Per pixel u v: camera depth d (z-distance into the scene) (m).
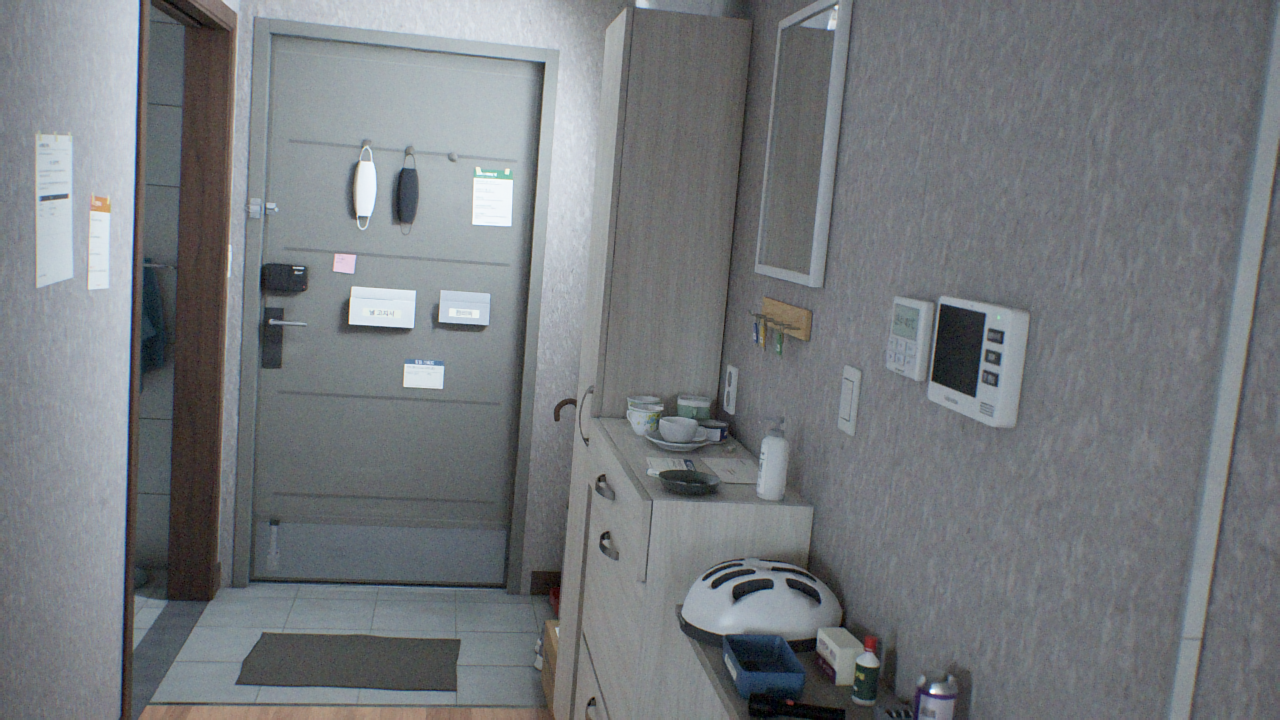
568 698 3.019
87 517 2.619
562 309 4.360
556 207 4.300
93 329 2.576
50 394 2.318
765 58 2.677
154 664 3.571
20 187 2.088
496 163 4.309
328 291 4.275
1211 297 1.144
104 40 2.525
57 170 2.274
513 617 4.241
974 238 1.555
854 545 1.924
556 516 4.473
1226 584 1.195
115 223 2.694
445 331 4.368
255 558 4.373
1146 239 1.171
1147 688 1.197
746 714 1.601
